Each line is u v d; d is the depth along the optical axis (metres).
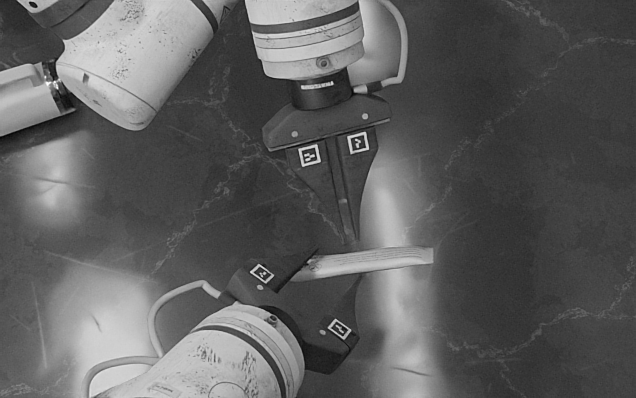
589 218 1.247
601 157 1.272
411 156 1.275
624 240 1.238
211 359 0.683
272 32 0.805
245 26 1.334
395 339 1.203
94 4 0.803
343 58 0.817
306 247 1.239
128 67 0.822
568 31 1.327
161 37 0.835
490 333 1.204
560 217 1.248
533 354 1.196
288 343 0.744
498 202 1.255
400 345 1.200
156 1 0.835
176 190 1.263
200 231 1.247
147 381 0.660
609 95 1.298
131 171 1.272
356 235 0.922
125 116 0.841
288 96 1.302
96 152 1.280
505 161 1.272
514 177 1.265
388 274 1.227
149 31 0.830
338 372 1.191
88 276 1.230
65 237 1.246
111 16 0.813
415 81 1.307
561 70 1.310
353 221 0.915
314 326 0.816
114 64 0.819
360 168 0.892
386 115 0.872
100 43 0.821
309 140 0.878
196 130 1.288
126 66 0.821
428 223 1.247
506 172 1.267
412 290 1.221
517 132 1.284
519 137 1.281
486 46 1.322
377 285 1.223
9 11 1.344
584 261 1.230
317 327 0.816
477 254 1.234
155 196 1.261
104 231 1.248
